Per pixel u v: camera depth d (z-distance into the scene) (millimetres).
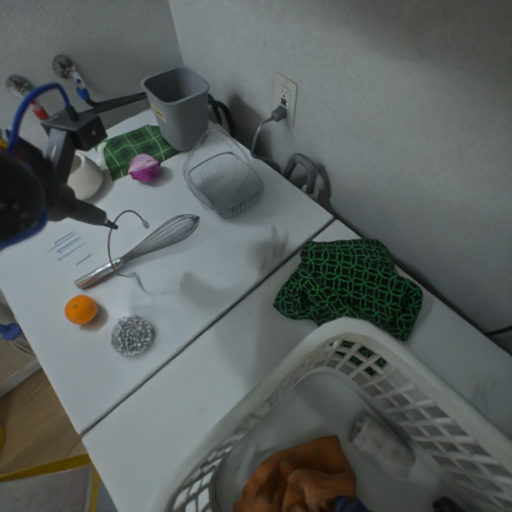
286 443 496
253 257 664
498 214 504
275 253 667
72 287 643
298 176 888
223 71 837
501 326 654
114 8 754
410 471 473
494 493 366
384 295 587
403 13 426
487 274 596
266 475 454
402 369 357
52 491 601
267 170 779
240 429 376
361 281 588
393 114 534
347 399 523
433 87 456
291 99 697
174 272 653
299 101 689
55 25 700
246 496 455
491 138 441
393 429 495
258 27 642
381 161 620
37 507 590
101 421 526
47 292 640
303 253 619
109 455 500
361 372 451
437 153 517
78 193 707
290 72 654
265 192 746
